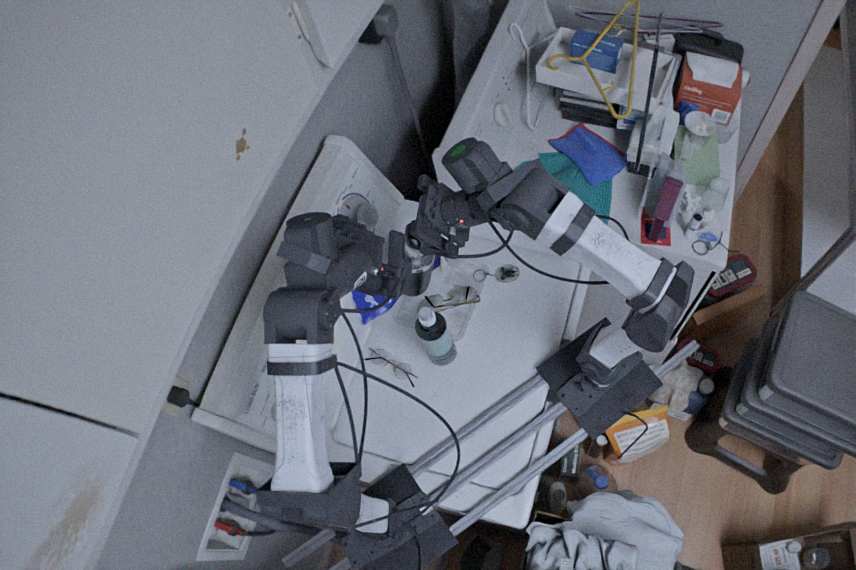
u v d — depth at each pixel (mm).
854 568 1636
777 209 2425
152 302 437
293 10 531
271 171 595
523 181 690
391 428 1125
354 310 674
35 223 313
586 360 1010
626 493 1531
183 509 1002
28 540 357
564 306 1227
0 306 304
